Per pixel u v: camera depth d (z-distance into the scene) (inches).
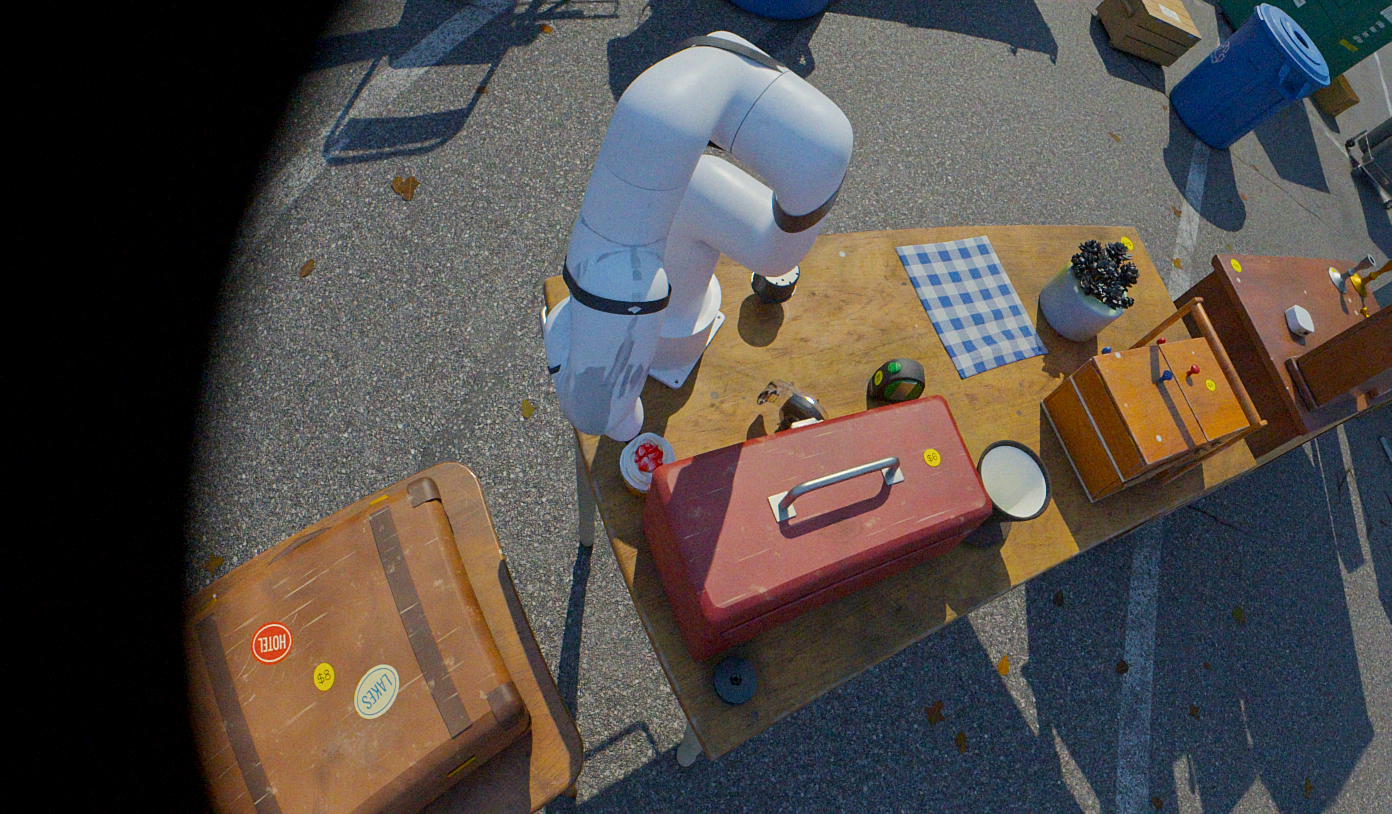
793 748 47.08
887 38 71.77
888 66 71.34
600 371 13.36
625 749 35.28
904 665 58.09
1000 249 43.92
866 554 25.72
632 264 12.59
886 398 33.68
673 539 19.11
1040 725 68.32
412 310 22.62
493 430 29.66
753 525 21.73
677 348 22.63
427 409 24.40
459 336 26.80
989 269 42.61
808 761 47.82
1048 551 40.75
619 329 12.96
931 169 74.93
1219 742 88.28
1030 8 100.70
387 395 21.09
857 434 26.56
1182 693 86.01
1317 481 128.60
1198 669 89.61
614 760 34.30
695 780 39.36
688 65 10.82
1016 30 95.87
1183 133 131.29
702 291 21.95
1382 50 362.88
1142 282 56.19
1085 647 76.32
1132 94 120.06
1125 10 114.41
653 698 38.28
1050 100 98.68
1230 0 170.76
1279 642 104.81
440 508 16.10
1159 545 91.03
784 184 15.70
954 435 30.92
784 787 45.37
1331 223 179.71
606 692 35.11
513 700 18.00
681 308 21.57
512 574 30.13
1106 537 44.97
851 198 64.00
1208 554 98.32
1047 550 40.71
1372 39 178.68
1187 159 129.02
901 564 30.39
